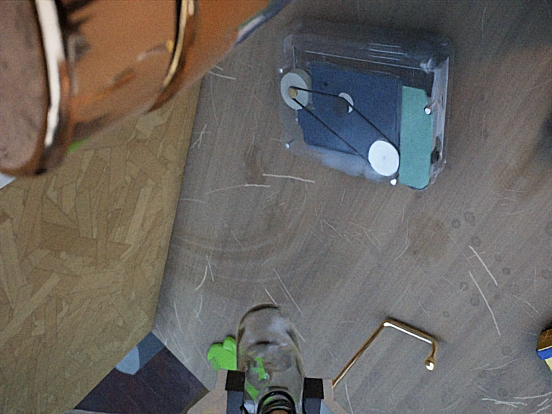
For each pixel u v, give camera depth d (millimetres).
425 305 441
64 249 439
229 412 277
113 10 96
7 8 90
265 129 459
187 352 716
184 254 617
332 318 516
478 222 380
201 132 508
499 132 343
